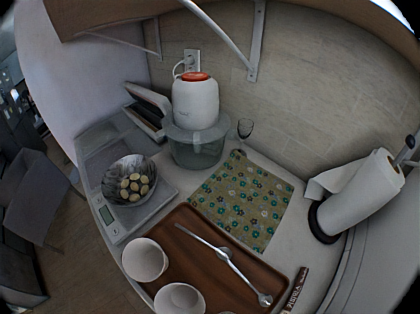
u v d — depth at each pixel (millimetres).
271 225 286
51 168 756
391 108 101
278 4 160
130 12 243
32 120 1645
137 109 586
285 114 315
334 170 257
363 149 192
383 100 112
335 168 258
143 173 344
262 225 288
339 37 123
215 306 173
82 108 495
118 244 244
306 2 106
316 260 212
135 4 185
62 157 1605
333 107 215
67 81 377
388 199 98
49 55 249
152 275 196
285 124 330
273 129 366
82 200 1179
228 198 338
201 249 254
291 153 359
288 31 191
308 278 188
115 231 251
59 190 837
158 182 342
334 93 198
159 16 377
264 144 417
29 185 533
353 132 200
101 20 223
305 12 137
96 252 857
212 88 263
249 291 190
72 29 177
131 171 340
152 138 479
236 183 366
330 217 225
